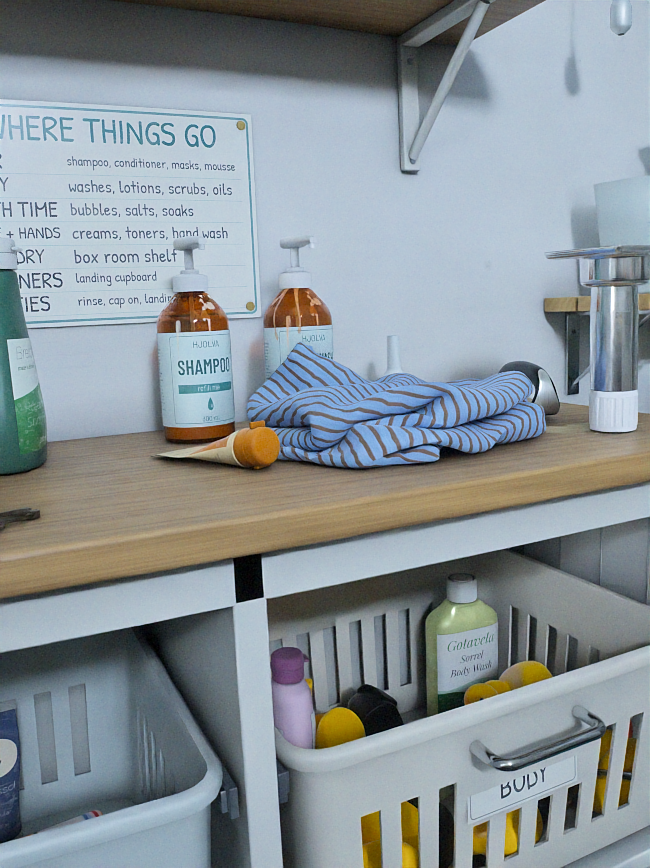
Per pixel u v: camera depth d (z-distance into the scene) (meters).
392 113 0.844
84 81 0.700
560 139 0.952
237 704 0.462
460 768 0.548
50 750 0.731
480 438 0.564
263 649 0.460
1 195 0.680
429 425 0.552
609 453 0.555
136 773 0.716
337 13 0.756
